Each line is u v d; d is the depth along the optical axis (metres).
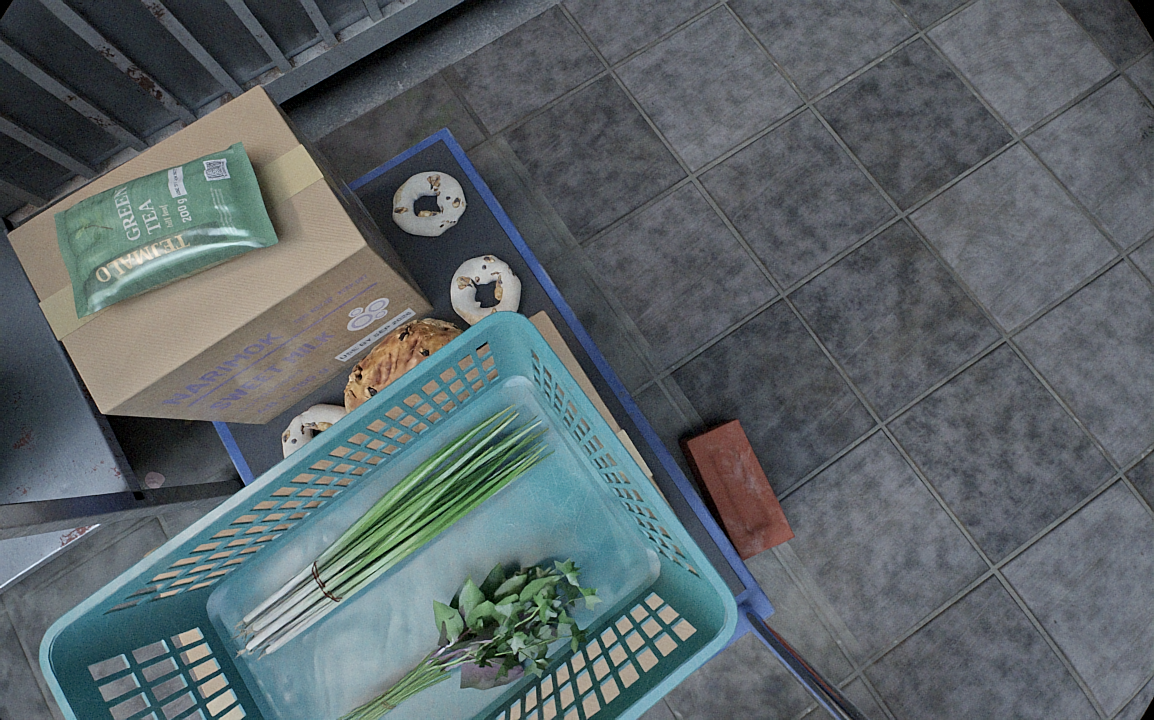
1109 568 0.832
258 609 0.392
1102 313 0.908
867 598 0.828
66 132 0.848
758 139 0.976
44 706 0.810
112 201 0.454
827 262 0.933
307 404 0.723
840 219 0.945
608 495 0.422
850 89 0.994
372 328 0.668
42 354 0.688
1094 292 0.915
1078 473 0.859
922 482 0.860
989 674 0.807
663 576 0.400
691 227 0.946
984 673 0.807
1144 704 0.793
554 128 0.985
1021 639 0.815
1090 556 0.836
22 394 0.678
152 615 0.366
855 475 0.863
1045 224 0.938
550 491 0.424
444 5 1.017
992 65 0.998
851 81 0.997
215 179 0.469
